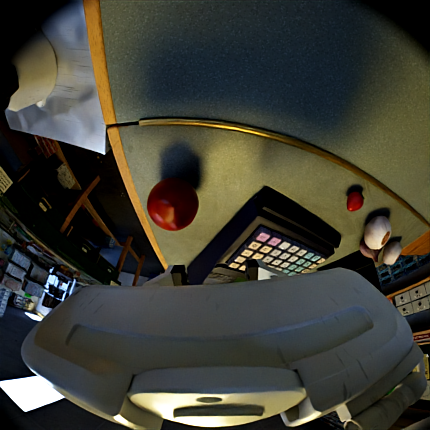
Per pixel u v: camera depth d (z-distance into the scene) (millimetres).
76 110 166
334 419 653
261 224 182
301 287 74
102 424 566
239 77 76
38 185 500
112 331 52
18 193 365
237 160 144
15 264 1261
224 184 172
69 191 1064
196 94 90
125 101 88
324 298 63
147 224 253
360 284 65
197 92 88
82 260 1062
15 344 725
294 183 158
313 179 148
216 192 184
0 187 240
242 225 196
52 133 189
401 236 192
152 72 69
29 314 2073
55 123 171
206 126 112
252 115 103
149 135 122
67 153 876
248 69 69
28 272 1552
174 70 70
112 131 112
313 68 57
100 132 228
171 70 70
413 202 121
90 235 1820
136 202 206
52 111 143
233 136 122
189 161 149
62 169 779
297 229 196
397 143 75
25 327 1355
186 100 94
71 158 934
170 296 76
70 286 3210
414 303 511
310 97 78
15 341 775
